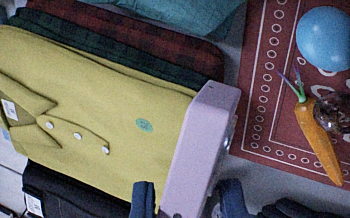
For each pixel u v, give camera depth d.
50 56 0.510
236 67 0.563
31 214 0.838
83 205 0.746
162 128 0.512
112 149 0.583
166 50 0.541
